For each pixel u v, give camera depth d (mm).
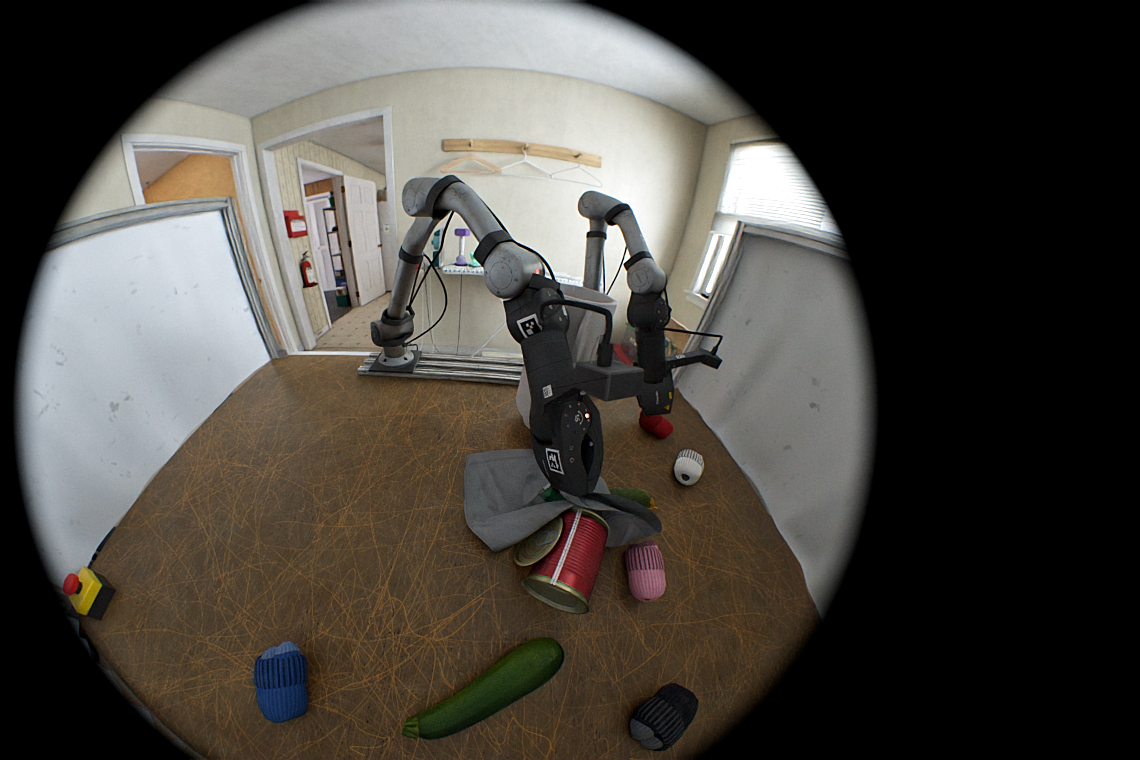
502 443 487
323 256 4331
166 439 409
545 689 178
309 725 136
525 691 158
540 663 174
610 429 514
